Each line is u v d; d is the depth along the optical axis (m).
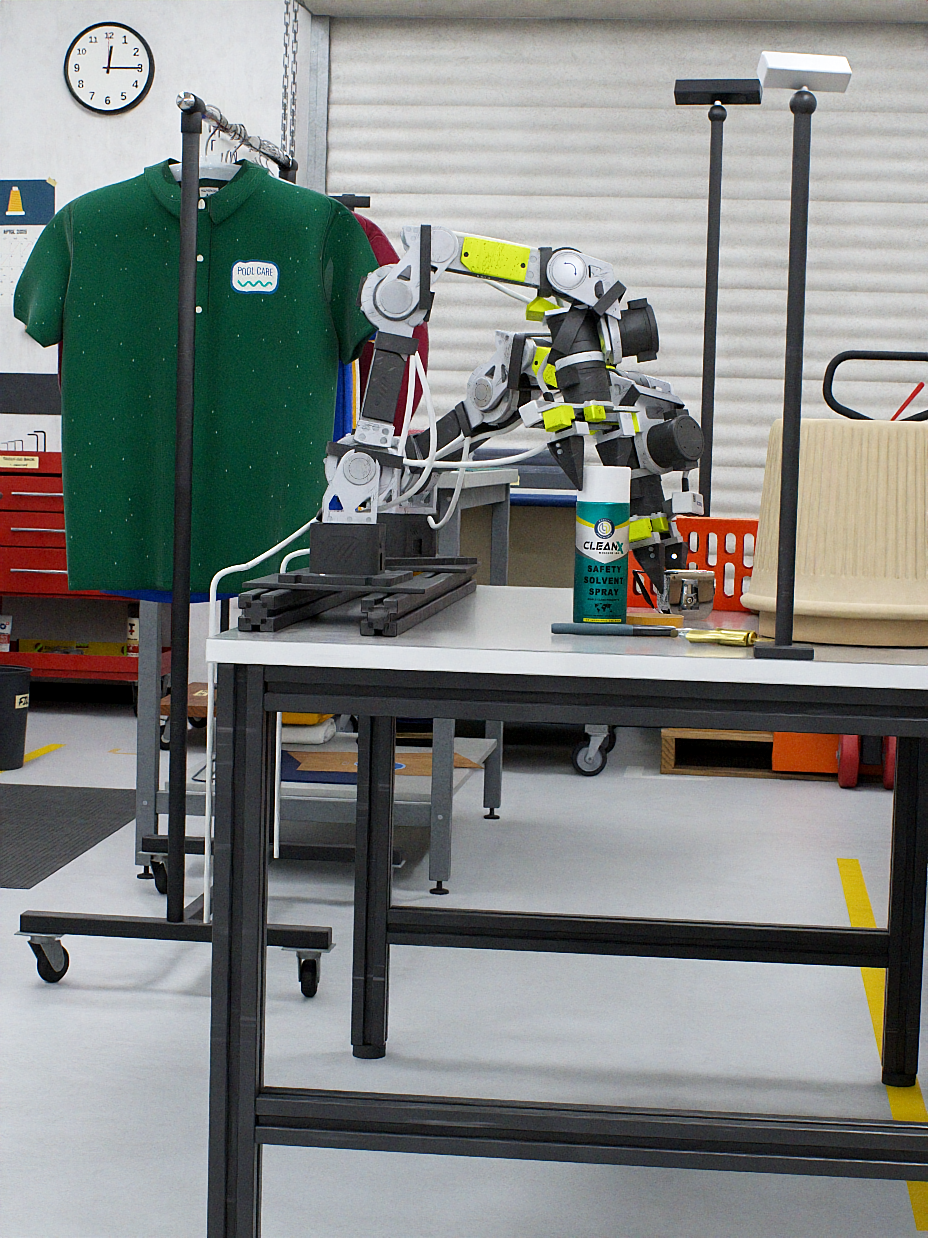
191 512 3.838
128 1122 3.145
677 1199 2.886
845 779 6.475
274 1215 2.783
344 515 2.684
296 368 3.866
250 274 3.884
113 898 4.672
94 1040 3.568
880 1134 2.410
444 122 7.756
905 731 2.379
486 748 5.599
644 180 7.704
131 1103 3.235
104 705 8.011
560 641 2.525
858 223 7.630
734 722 2.396
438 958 4.215
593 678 2.407
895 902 3.412
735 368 7.702
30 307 3.951
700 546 3.089
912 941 3.413
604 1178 2.963
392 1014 3.790
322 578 2.641
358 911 3.494
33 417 8.043
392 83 7.778
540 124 7.720
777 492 2.614
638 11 7.531
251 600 2.532
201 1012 3.764
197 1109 3.217
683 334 7.725
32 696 8.108
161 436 3.920
